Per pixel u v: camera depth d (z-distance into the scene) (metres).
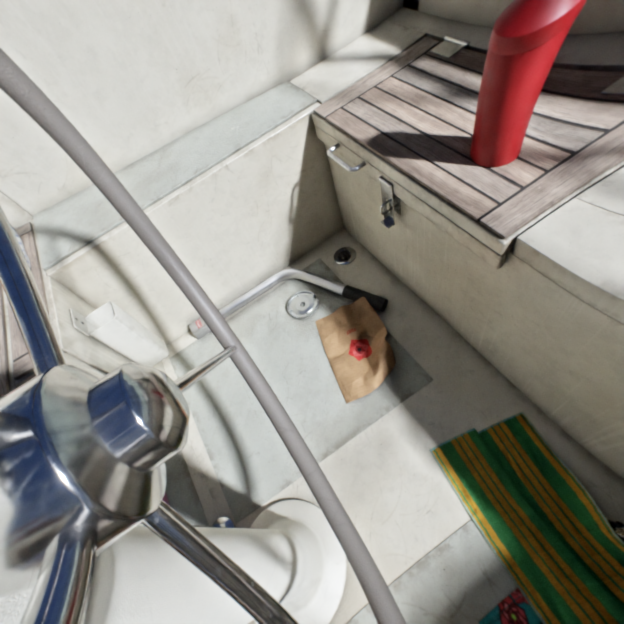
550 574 0.663
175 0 0.807
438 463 0.791
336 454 0.856
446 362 0.898
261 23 0.882
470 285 0.741
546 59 0.500
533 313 0.618
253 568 0.472
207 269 1.038
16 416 0.137
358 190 0.941
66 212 0.923
